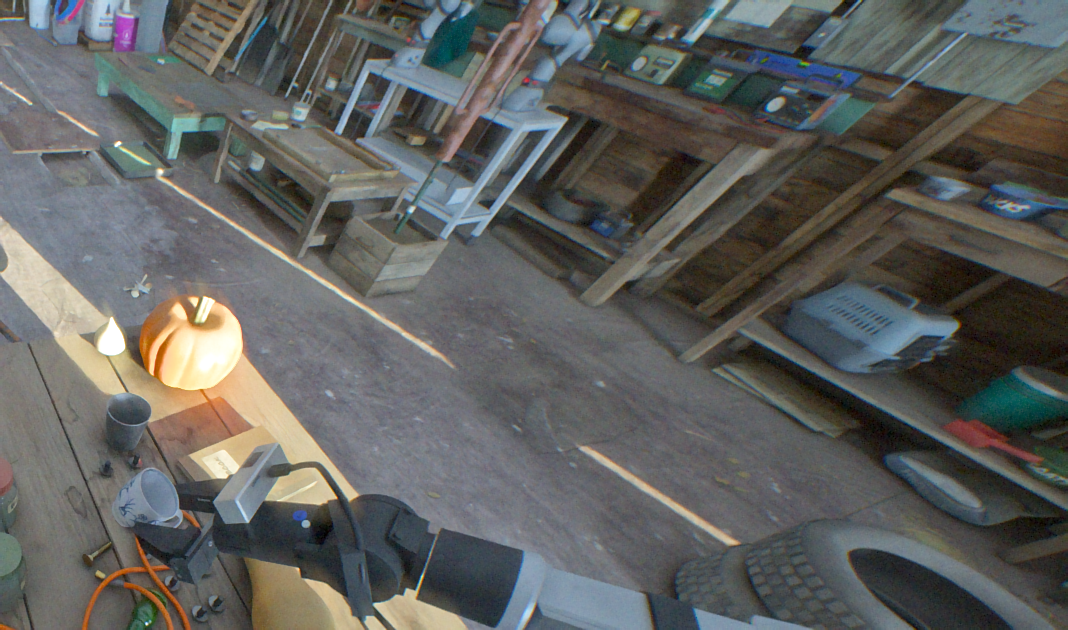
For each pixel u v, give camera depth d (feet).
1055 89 6.323
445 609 1.107
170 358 2.951
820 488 6.770
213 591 2.339
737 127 7.358
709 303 9.249
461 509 6.053
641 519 6.171
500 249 10.777
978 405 6.629
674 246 9.710
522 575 0.995
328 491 2.782
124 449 2.834
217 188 11.715
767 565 4.801
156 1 16.966
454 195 10.126
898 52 7.064
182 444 2.924
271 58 17.201
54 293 8.371
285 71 16.651
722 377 8.296
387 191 9.266
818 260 7.021
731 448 7.159
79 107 14.768
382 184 8.983
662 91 8.457
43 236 9.598
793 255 8.308
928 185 6.232
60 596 2.266
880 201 7.595
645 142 9.799
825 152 7.951
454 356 8.093
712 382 8.181
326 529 1.374
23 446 2.822
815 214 7.998
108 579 2.252
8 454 2.776
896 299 7.149
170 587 2.299
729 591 4.969
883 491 6.828
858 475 6.998
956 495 6.496
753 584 4.910
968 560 6.147
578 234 9.576
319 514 1.318
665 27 8.809
